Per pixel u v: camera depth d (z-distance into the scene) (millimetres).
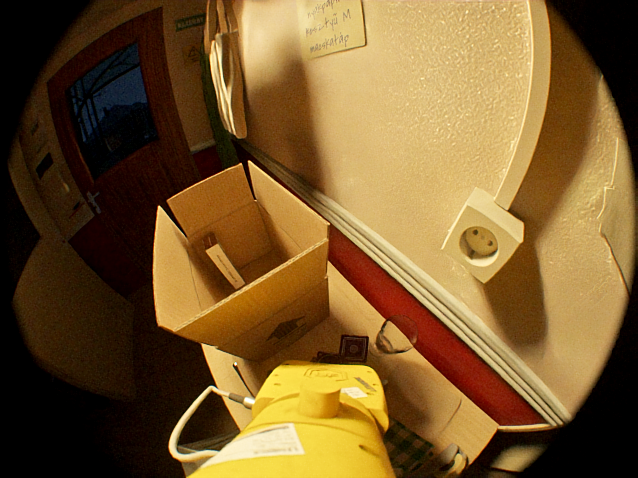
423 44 98
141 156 738
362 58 161
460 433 116
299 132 370
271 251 537
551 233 69
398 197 233
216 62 321
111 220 732
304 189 464
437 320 248
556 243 64
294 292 217
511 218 97
